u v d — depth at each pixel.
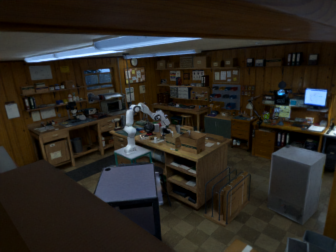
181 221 3.083
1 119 4.449
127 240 0.208
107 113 5.696
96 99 5.616
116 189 2.012
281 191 2.989
